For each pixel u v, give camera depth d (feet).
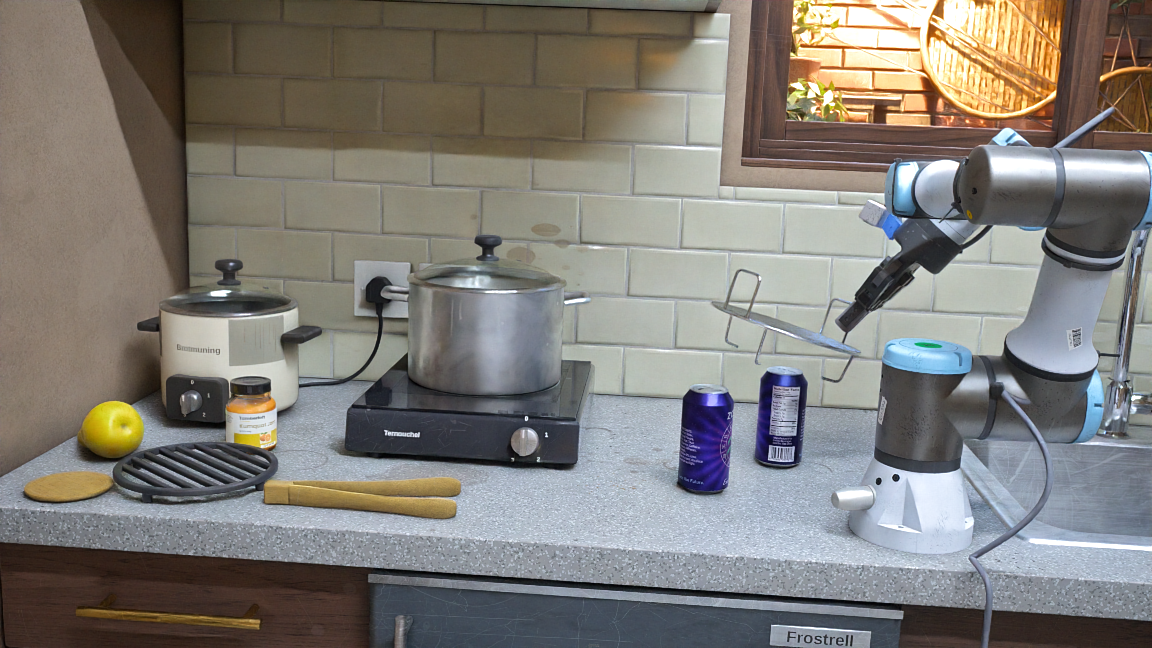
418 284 4.816
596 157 5.531
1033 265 5.477
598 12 5.401
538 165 5.557
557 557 3.786
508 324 4.747
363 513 3.980
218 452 4.401
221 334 4.836
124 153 5.075
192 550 3.879
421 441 4.553
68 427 4.712
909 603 3.725
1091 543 3.952
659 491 4.337
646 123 5.481
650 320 5.662
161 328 4.958
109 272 4.995
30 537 3.915
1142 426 5.582
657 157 5.507
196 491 3.974
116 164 5.006
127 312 5.187
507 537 3.814
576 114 5.499
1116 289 5.463
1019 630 3.851
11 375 4.270
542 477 4.445
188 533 3.868
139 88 5.186
